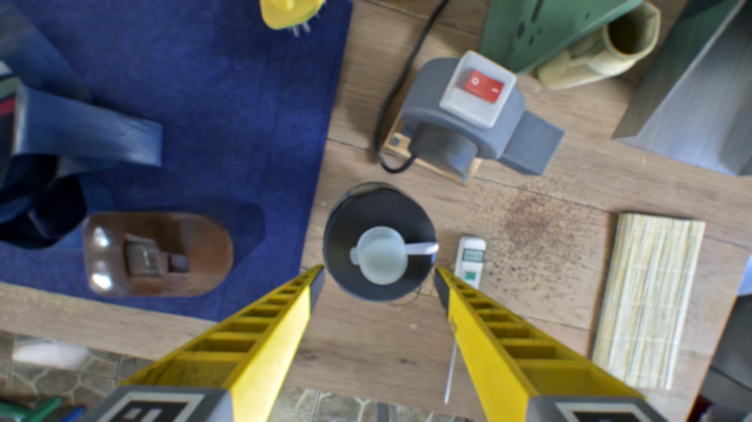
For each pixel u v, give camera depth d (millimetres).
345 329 368
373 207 158
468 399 390
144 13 308
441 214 357
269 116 328
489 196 357
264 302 116
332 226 159
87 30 307
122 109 318
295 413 1303
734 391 789
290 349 108
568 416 58
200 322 357
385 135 342
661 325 383
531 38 285
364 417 1324
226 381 67
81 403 1243
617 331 378
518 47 311
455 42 333
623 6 178
